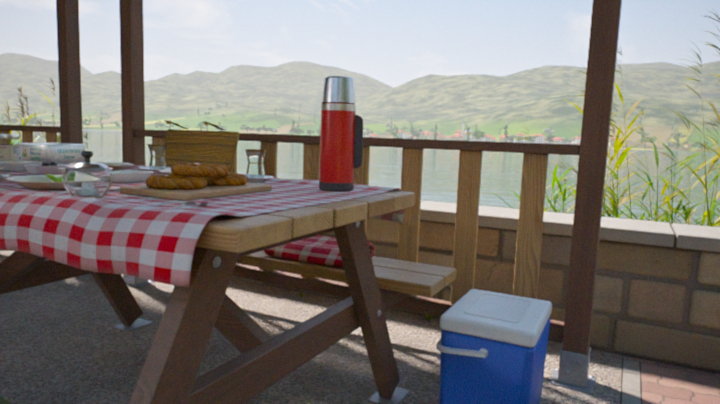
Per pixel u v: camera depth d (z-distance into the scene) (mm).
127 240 868
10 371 1931
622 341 2269
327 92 1366
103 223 909
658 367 2175
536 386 1672
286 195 1265
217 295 973
